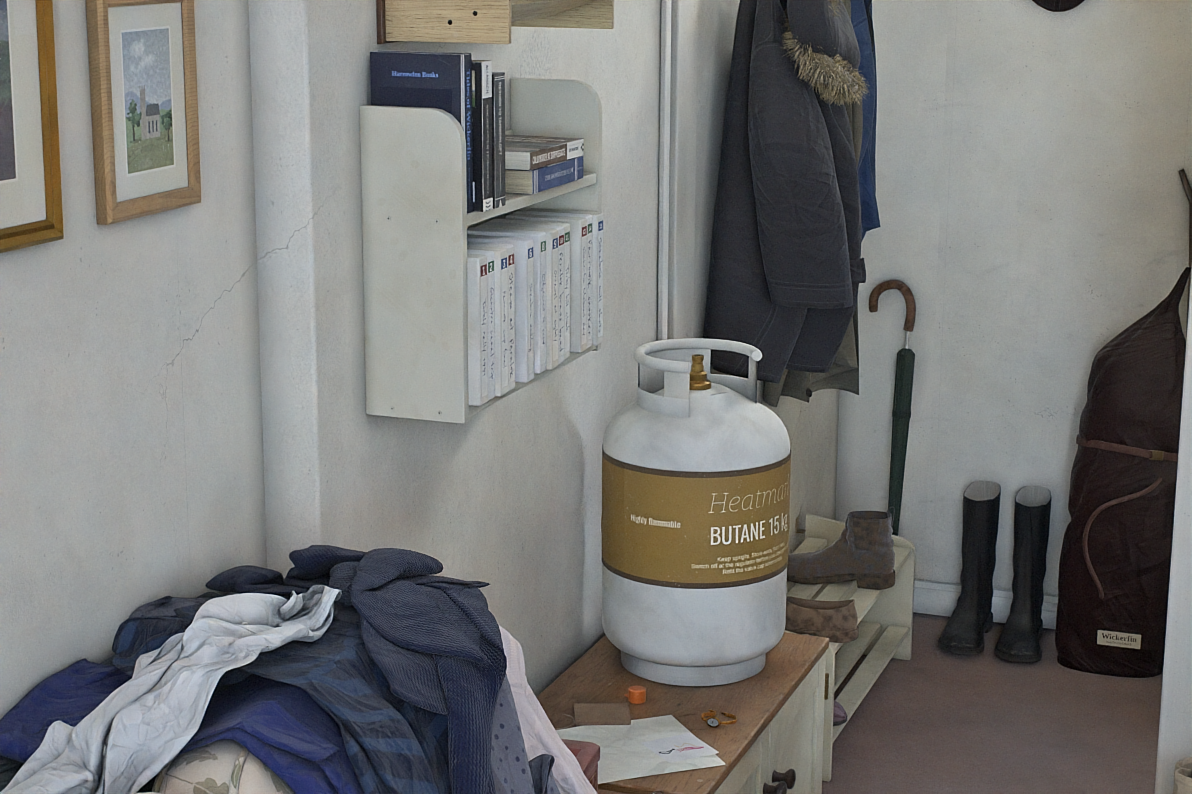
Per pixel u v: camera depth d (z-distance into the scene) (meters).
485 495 3.274
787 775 3.486
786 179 4.044
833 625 4.395
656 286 3.970
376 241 2.794
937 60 5.160
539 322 3.000
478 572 3.274
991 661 5.118
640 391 3.531
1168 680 3.840
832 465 5.429
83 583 2.395
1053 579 5.338
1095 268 5.134
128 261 2.425
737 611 3.498
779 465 3.499
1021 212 5.168
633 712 3.435
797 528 5.135
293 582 2.561
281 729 2.144
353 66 2.736
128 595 2.485
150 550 2.523
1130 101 5.020
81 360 2.353
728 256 4.214
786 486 3.539
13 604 2.272
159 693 2.161
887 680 4.988
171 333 2.525
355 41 2.735
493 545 3.322
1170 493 4.892
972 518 5.226
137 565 2.498
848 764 4.497
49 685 2.321
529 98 3.220
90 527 2.398
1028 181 5.145
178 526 2.578
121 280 2.415
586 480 3.699
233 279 2.652
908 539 5.070
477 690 2.330
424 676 2.311
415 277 2.785
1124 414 4.881
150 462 2.506
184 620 2.392
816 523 5.130
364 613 2.349
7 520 2.249
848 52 4.140
